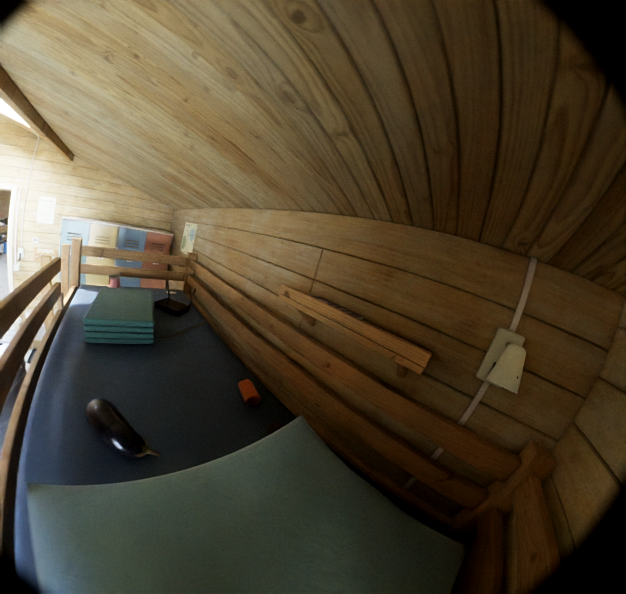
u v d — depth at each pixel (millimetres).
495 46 59
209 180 865
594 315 151
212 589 87
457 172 249
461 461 323
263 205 910
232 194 938
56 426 260
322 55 174
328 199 591
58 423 269
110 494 163
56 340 496
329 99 249
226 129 434
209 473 263
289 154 453
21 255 1186
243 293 1033
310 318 679
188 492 208
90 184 1564
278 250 859
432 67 124
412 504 340
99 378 469
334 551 152
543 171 130
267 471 283
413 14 77
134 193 1964
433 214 393
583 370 156
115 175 1644
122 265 1804
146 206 2124
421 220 438
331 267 668
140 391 505
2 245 2877
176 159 744
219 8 122
